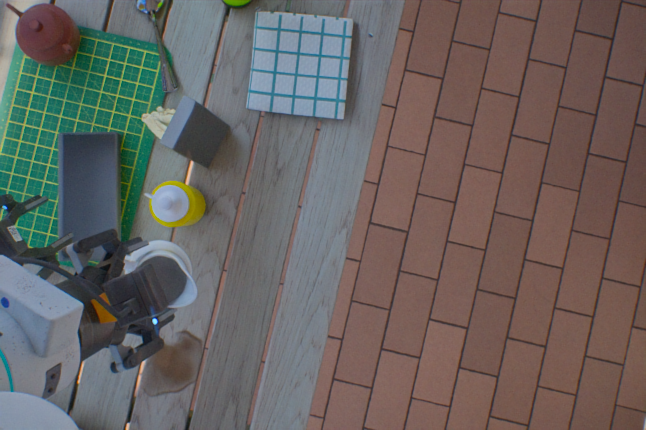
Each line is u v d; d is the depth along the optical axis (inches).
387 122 64.06
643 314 63.35
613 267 63.53
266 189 34.63
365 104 34.81
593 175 63.88
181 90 34.83
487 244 63.60
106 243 24.14
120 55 34.79
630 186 63.84
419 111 64.11
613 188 63.83
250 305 34.39
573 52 64.36
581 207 63.75
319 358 34.28
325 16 34.59
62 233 33.41
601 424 62.93
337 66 34.36
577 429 62.91
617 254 63.58
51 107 34.67
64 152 33.57
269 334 63.23
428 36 64.40
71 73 34.75
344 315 63.31
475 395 63.03
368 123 34.77
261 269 34.46
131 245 25.02
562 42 64.39
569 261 63.55
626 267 63.53
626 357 63.19
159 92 34.71
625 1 64.56
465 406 62.98
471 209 63.73
